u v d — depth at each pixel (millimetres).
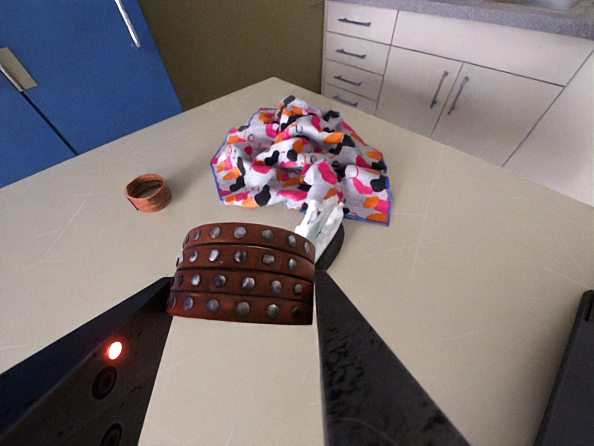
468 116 1097
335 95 1605
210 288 75
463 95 1066
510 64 895
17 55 441
